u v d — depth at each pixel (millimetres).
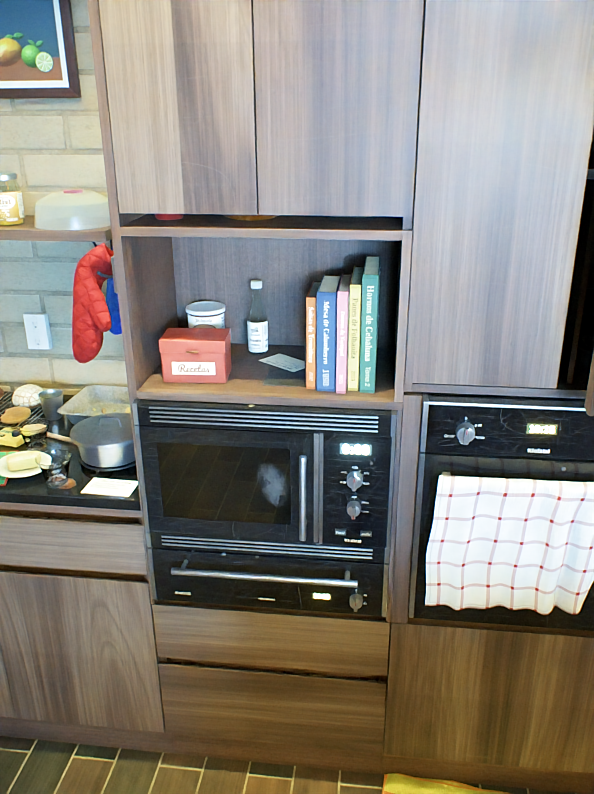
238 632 1886
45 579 1895
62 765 2141
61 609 1929
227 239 1849
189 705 2010
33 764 2144
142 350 1675
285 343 1940
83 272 1596
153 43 1355
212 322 1811
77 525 1814
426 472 1615
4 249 2219
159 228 1492
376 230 1443
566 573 1620
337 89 1348
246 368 1778
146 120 1412
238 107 1382
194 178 1444
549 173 1361
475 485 1543
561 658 1794
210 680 1964
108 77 1389
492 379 1533
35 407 2251
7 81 2014
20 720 2203
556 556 1581
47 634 1970
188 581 1815
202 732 2045
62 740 2215
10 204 1967
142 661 1967
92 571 1929
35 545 1855
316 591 1779
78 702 2058
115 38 1360
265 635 1879
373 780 2088
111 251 1650
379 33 1303
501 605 1663
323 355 1605
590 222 1443
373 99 1348
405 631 1819
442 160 1375
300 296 1884
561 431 1538
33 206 2156
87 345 1631
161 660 1986
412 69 1320
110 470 1874
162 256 1795
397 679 1883
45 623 1956
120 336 2286
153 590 1839
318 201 1432
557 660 1798
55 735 2210
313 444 1622
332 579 1708
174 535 1765
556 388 1552
